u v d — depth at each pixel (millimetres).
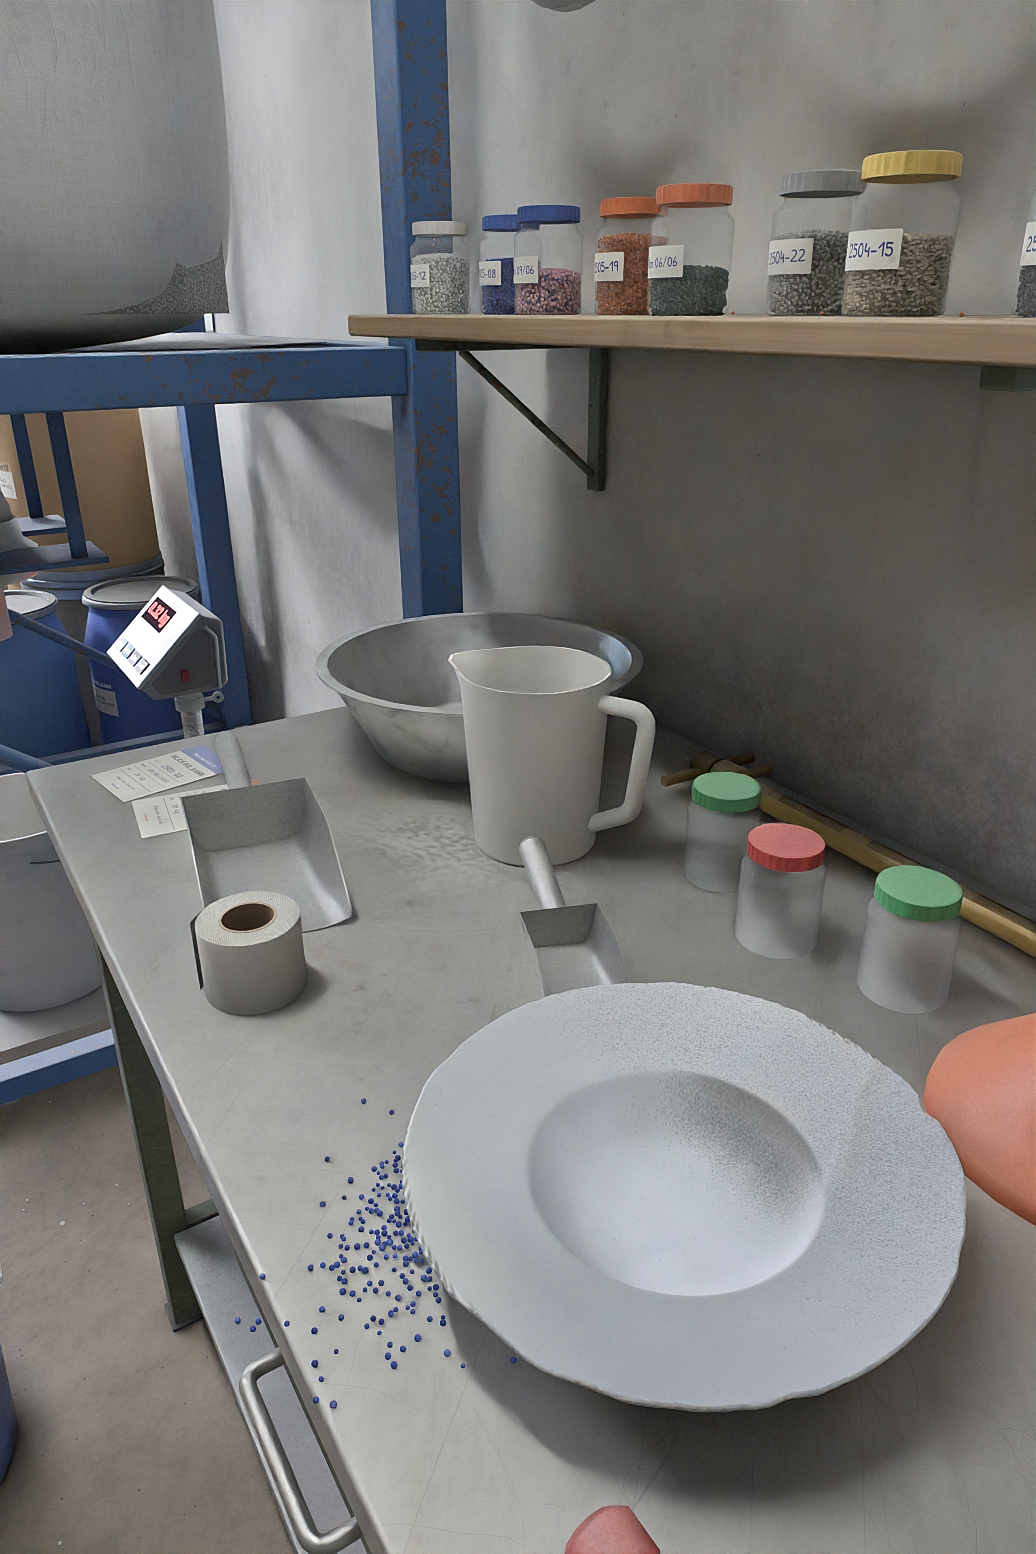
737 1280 526
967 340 538
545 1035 645
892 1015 744
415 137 1263
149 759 1168
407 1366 498
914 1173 536
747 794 872
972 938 834
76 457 2620
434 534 1463
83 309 1312
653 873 931
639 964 802
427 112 1260
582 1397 484
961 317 630
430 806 1058
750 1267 534
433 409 1398
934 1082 658
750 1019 653
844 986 775
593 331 796
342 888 868
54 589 2746
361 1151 625
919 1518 435
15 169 1184
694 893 899
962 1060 657
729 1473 452
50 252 1242
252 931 740
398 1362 500
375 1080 683
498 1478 450
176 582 2738
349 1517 1063
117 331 1393
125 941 834
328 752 1188
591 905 817
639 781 907
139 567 2813
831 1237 513
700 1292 520
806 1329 461
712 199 774
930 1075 670
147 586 2699
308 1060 701
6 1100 1429
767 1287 488
